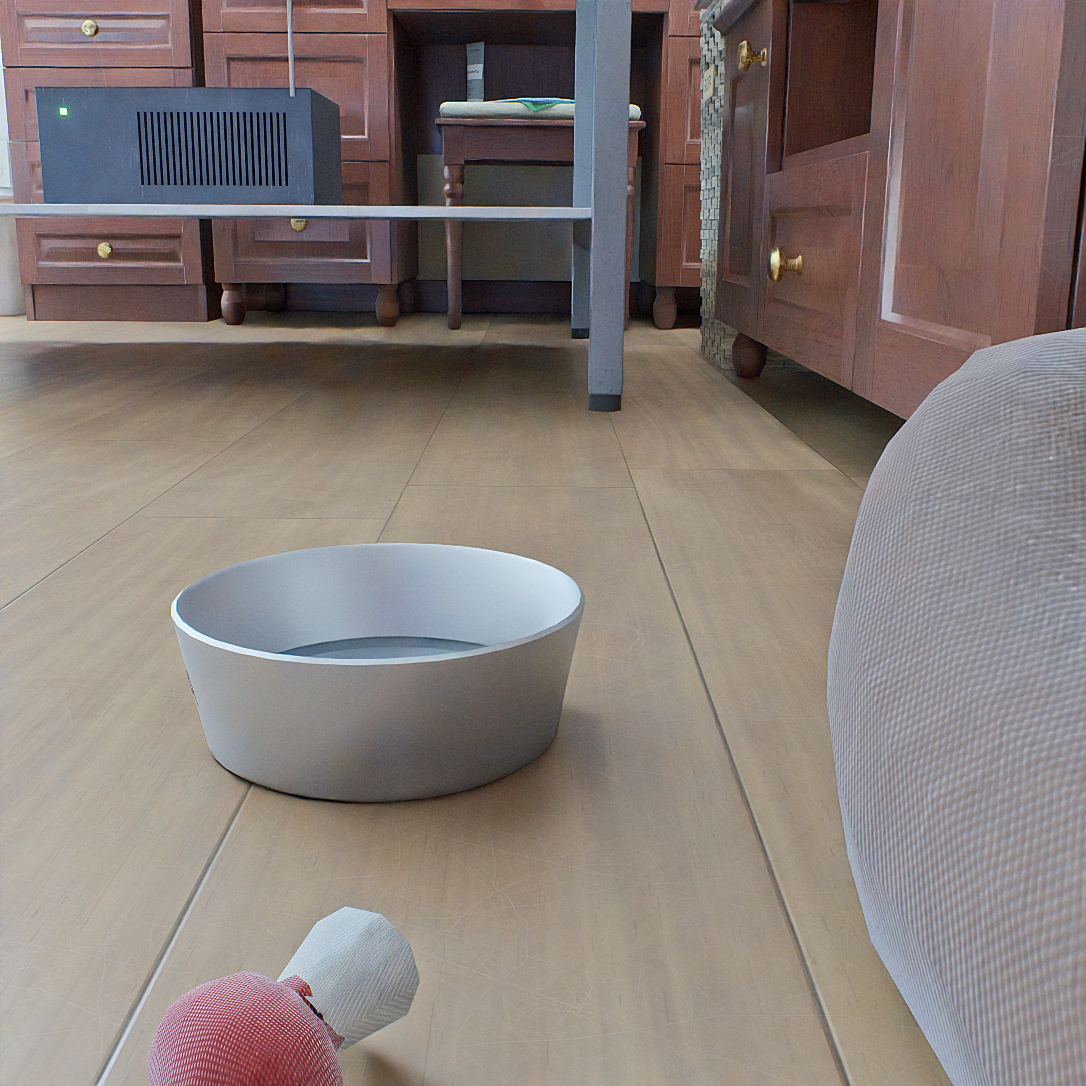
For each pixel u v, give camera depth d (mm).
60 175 1886
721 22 1681
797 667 615
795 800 472
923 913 286
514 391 1631
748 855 430
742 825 452
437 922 387
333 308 3089
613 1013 343
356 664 438
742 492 1022
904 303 896
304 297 3083
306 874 414
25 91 2597
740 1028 336
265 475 1071
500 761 479
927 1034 295
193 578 759
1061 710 297
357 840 438
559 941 377
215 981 279
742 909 396
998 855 261
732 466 1133
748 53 1405
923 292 844
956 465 427
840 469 1124
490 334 2483
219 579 548
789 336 1274
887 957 325
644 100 2931
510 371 1854
